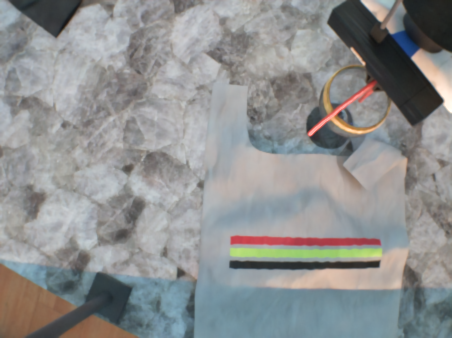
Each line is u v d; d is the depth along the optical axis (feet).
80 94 2.115
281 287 1.896
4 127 2.106
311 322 1.944
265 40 2.127
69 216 2.042
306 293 1.932
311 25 2.132
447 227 1.992
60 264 2.014
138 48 2.137
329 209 1.980
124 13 2.164
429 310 1.944
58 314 4.633
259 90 2.096
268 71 2.106
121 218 2.036
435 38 0.973
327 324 1.944
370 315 1.929
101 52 2.140
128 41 2.143
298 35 2.127
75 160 2.075
